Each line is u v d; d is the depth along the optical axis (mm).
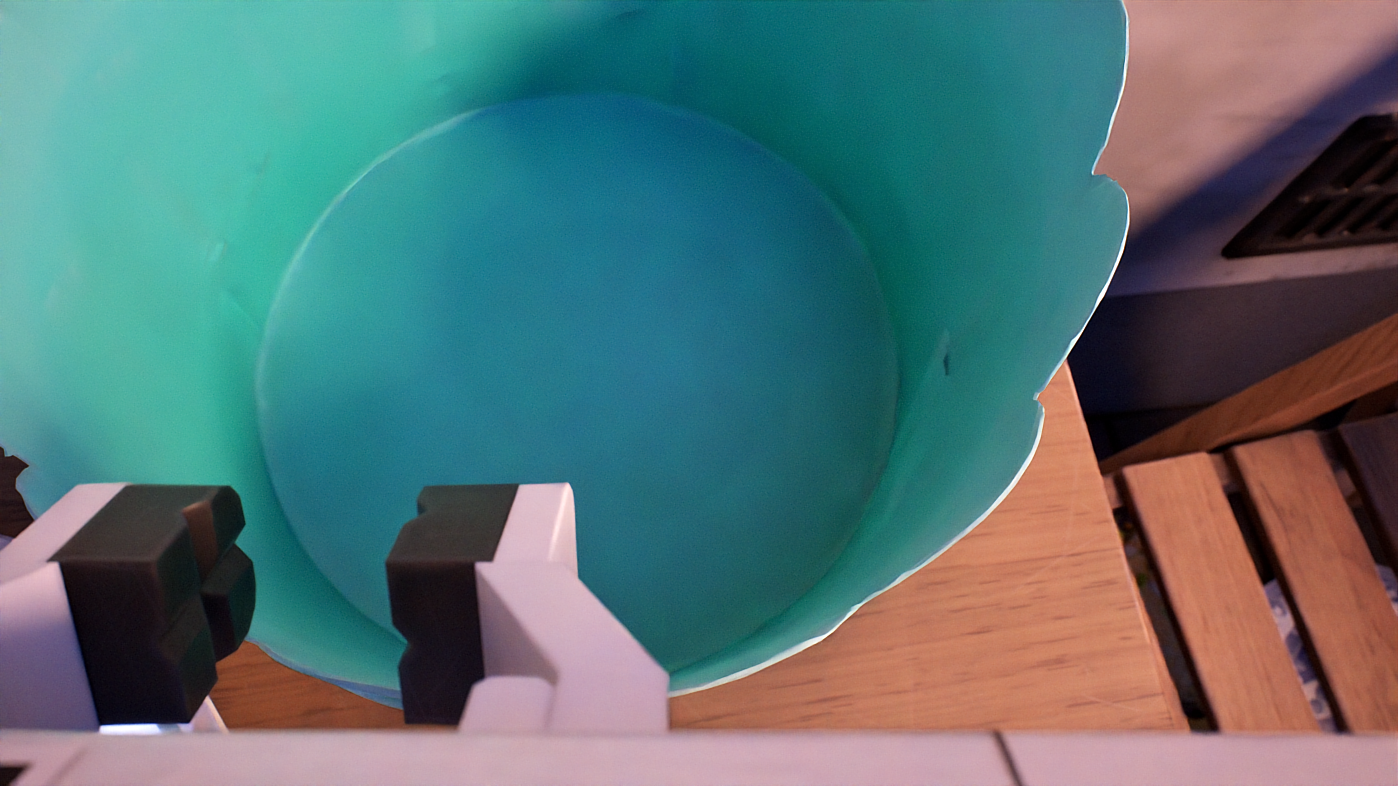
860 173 277
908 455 232
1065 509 272
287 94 253
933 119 240
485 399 269
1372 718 524
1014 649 257
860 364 279
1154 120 581
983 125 221
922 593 261
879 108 258
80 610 96
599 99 307
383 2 257
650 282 283
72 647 96
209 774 58
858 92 262
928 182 250
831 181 291
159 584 95
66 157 193
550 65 296
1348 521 563
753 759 59
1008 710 252
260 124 249
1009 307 201
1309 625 541
